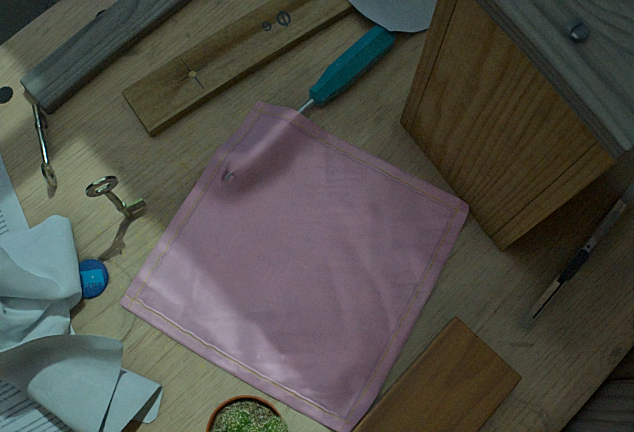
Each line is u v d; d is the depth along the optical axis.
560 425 0.416
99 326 0.435
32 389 0.386
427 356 0.415
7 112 0.486
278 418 0.375
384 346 0.431
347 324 0.435
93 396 0.383
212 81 0.480
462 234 0.457
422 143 0.467
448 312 0.440
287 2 0.502
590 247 0.449
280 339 0.432
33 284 0.396
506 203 0.397
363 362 0.428
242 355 0.429
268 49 0.488
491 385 0.409
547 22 0.252
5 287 0.389
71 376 0.387
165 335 0.434
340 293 0.442
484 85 0.335
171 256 0.449
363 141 0.478
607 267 0.450
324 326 0.435
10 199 0.462
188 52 0.488
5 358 0.377
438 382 0.410
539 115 0.304
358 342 0.432
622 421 0.354
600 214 0.462
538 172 0.338
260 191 0.462
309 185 0.465
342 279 0.445
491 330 0.436
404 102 0.488
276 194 0.463
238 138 0.471
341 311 0.438
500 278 0.447
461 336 0.419
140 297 0.440
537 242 0.455
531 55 0.257
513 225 0.407
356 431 0.400
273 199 0.462
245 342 0.431
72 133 0.480
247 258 0.449
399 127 0.482
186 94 0.476
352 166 0.470
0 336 0.400
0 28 1.511
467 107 0.369
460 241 0.455
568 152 0.299
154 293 0.441
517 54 0.289
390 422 0.402
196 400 0.421
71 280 0.417
